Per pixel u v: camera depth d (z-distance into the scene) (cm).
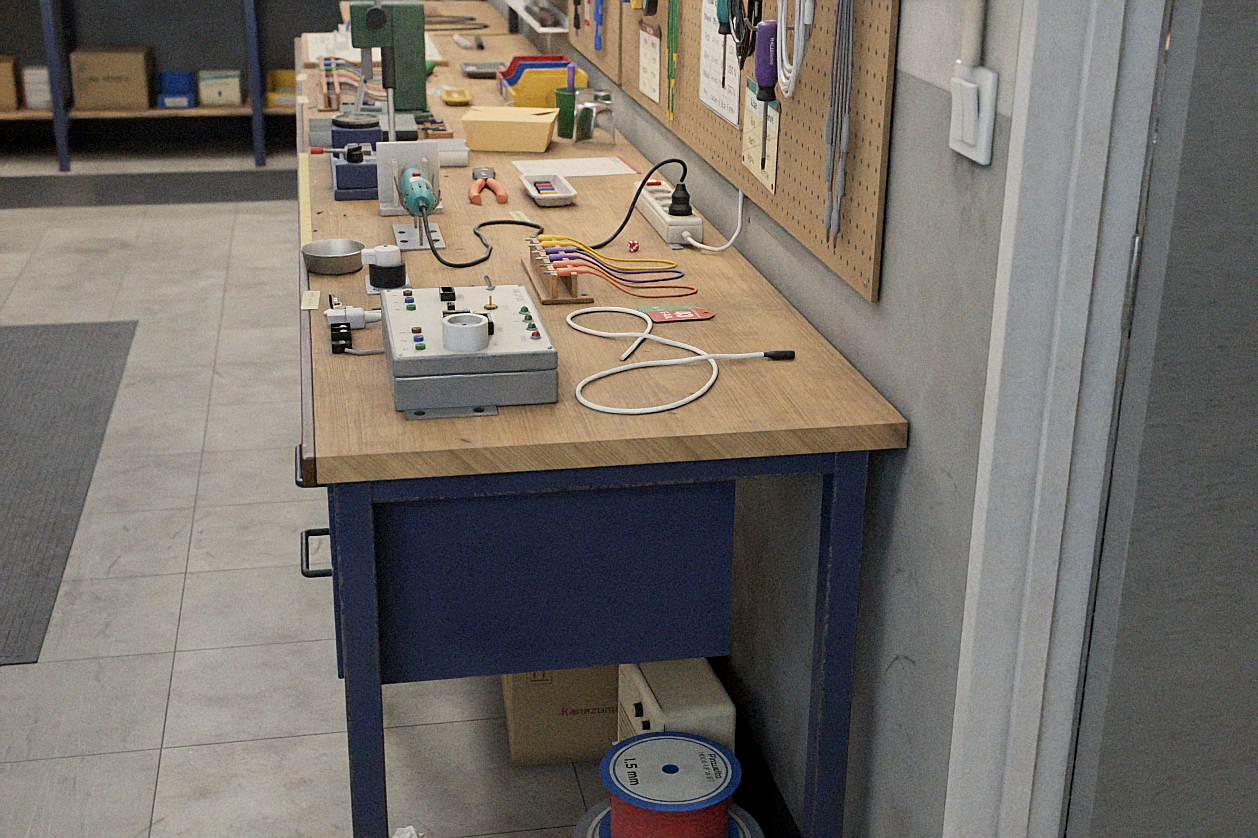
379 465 165.2
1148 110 145.1
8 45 712.4
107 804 251.2
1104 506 159.7
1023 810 168.9
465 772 260.6
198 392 426.6
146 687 284.4
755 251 233.7
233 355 455.5
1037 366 152.1
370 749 180.0
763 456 176.7
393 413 175.5
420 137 321.3
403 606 181.2
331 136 298.9
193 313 492.3
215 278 528.8
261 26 729.6
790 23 206.5
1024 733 165.4
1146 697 163.1
